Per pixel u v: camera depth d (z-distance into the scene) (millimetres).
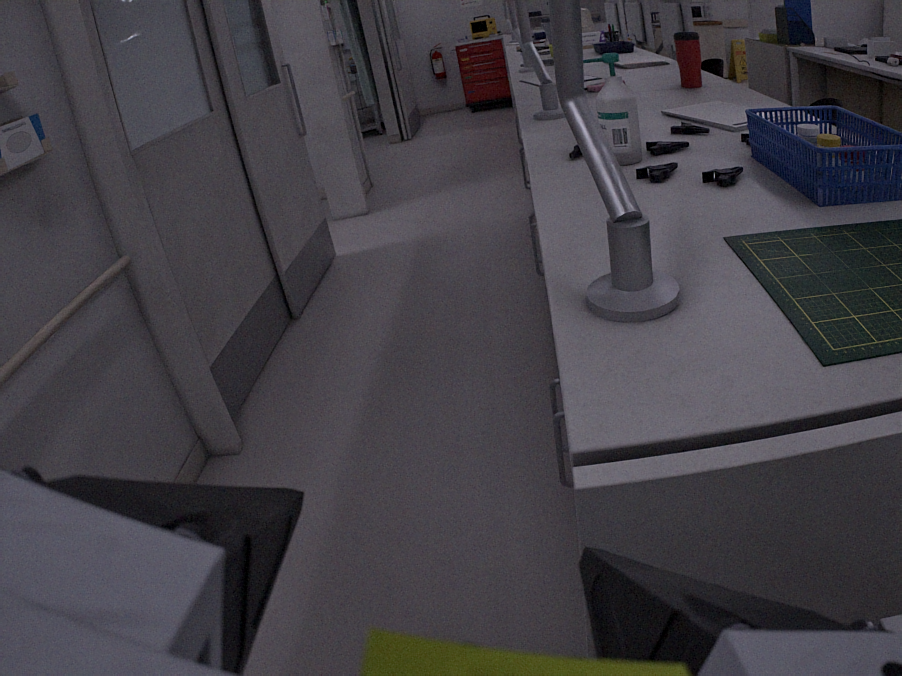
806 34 3921
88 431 1657
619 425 477
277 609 1627
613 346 576
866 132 868
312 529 1902
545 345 2610
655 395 500
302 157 3602
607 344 581
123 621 50
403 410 2393
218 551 67
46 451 1453
